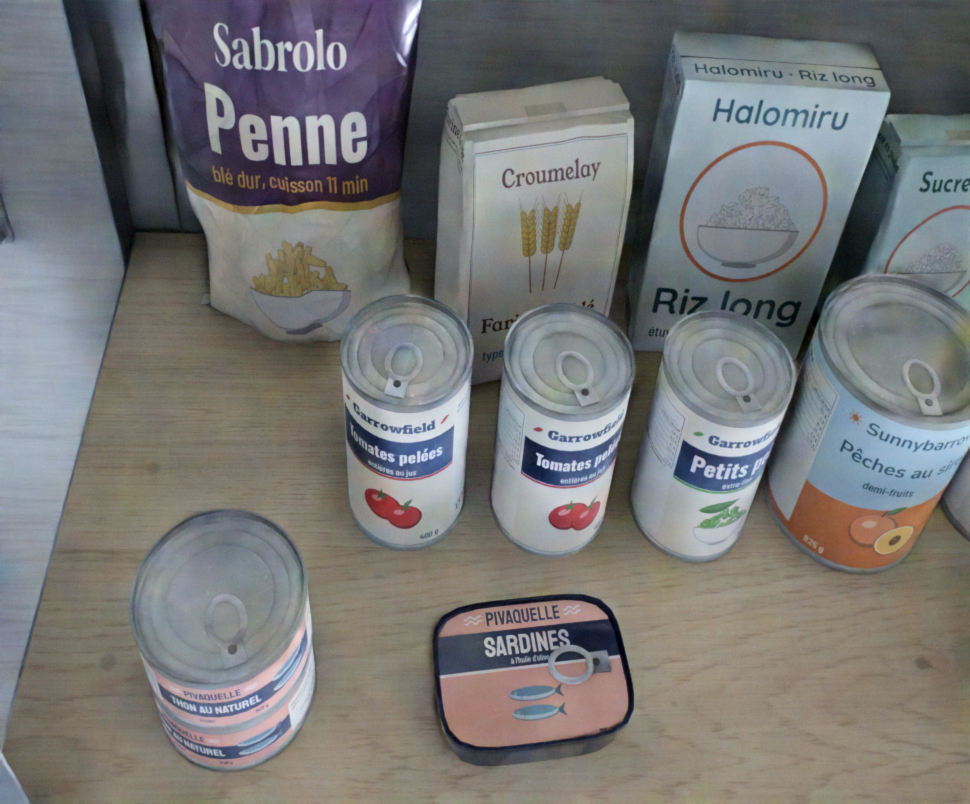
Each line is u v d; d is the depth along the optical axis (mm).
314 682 529
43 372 854
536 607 544
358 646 549
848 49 586
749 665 556
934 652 567
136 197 724
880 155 622
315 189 594
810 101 565
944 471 540
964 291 661
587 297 639
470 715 505
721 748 526
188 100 571
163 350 671
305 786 501
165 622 464
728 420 513
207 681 444
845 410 531
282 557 489
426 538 584
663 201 612
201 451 622
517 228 585
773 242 630
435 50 669
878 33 672
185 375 659
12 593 1068
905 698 549
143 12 645
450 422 529
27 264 776
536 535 579
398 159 601
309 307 652
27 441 910
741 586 586
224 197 602
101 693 524
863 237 641
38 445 914
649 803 506
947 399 524
